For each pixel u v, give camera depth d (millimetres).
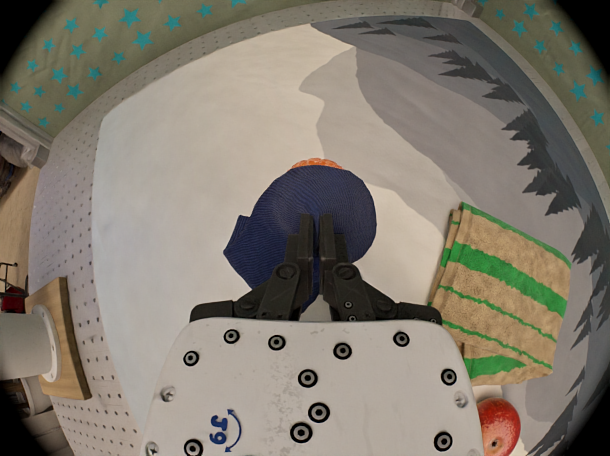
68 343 174
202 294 193
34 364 125
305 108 235
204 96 256
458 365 51
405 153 212
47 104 231
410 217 196
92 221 227
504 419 103
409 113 224
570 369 127
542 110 219
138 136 253
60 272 216
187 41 310
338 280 91
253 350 59
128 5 182
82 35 174
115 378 176
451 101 227
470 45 262
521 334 130
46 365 145
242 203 212
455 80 237
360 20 284
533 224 181
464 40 266
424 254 187
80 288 206
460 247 167
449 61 248
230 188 217
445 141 213
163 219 216
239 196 214
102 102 299
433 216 194
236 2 271
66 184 256
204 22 287
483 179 199
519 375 126
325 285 101
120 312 194
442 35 269
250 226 183
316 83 244
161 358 180
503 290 143
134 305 195
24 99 176
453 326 147
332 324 68
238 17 304
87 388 168
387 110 227
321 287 113
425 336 61
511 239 150
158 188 226
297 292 93
